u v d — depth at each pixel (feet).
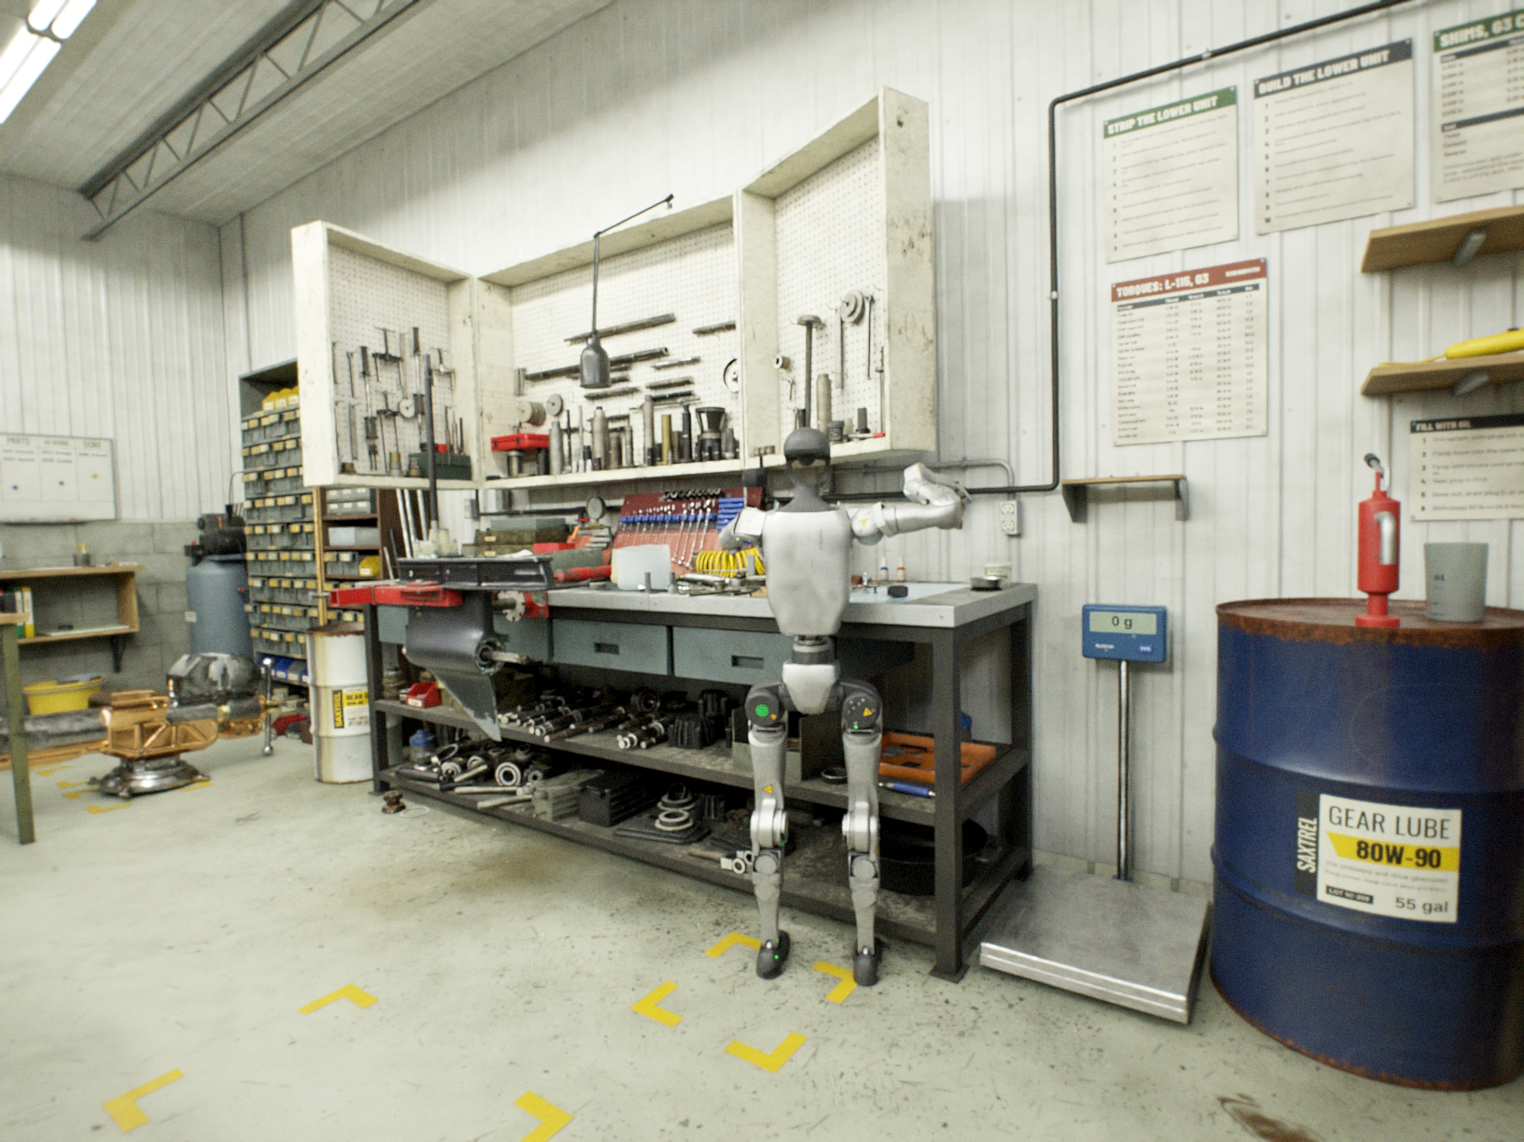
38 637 14.408
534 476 11.149
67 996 6.006
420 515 13.025
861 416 7.521
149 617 16.662
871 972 6.012
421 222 13.238
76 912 7.397
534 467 11.757
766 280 8.831
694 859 7.643
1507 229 5.211
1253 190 6.567
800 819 8.474
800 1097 4.838
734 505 9.052
